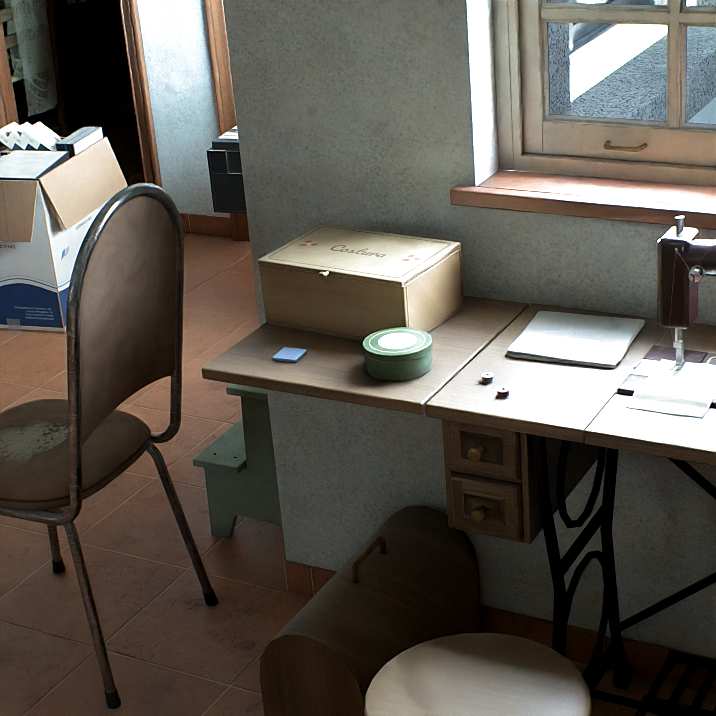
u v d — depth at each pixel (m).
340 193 2.825
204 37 5.210
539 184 2.659
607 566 2.695
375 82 2.694
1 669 3.115
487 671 2.222
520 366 2.447
